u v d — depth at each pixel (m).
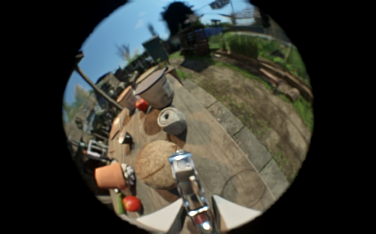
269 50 1.347
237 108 0.964
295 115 0.411
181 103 0.285
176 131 0.183
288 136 0.397
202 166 0.145
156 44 1.131
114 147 0.300
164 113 0.188
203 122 0.210
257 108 0.830
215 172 0.127
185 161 0.050
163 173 0.080
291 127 0.408
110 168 0.111
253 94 0.970
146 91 0.220
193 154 0.169
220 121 0.958
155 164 0.085
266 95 0.849
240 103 0.988
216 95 1.239
